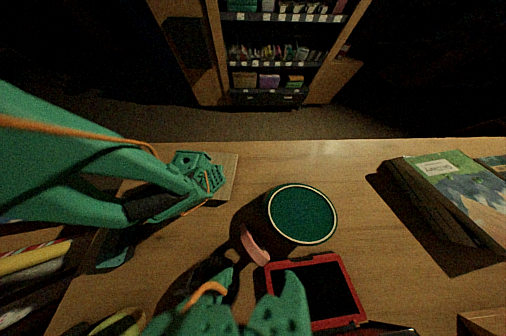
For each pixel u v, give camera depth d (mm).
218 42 778
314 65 950
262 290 154
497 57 1229
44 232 329
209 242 179
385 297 153
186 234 184
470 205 173
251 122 1338
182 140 1180
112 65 1999
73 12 1640
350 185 232
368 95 1684
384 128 1334
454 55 1250
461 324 143
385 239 186
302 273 155
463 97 1711
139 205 77
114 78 1778
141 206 77
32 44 1911
